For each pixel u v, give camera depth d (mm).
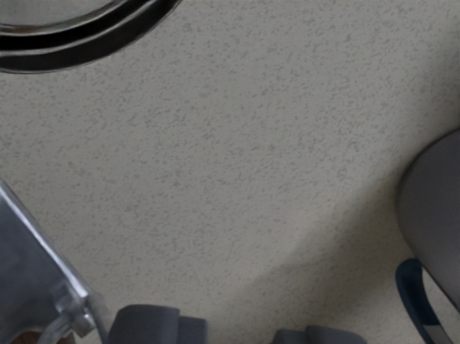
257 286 458
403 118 423
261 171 411
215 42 360
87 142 367
